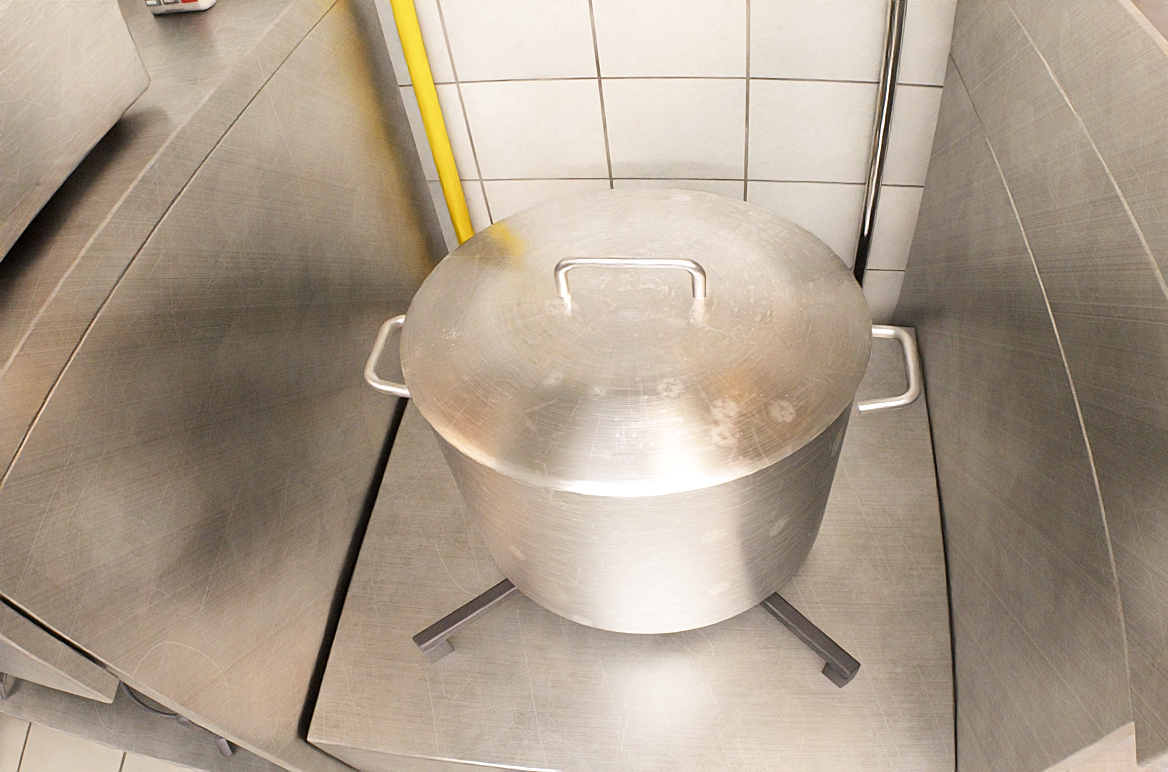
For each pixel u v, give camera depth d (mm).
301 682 747
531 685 760
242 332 647
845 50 826
